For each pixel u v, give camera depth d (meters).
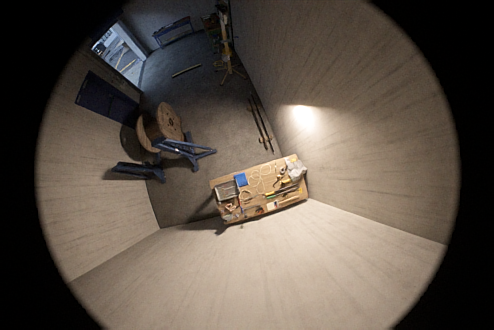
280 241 0.963
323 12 0.234
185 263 0.909
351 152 0.748
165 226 2.521
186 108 2.571
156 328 0.176
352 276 0.332
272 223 1.401
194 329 0.238
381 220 0.523
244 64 2.475
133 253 1.150
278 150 2.553
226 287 0.564
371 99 0.406
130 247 1.389
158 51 2.629
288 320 0.257
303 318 0.243
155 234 2.069
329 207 1.212
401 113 0.253
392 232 0.383
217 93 2.577
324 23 0.313
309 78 0.846
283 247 0.860
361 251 0.443
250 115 2.566
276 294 0.435
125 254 1.095
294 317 0.264
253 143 2.555
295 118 1.450
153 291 0.484
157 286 0.550
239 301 0.435
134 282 0.533
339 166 0.944
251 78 2.487
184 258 1.008
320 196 1.442
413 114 0.184
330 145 0.986
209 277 0.684
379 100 0.356
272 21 0.692
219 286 0.579
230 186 1.658
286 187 1.643
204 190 2.538
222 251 1.053
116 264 0.765
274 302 0.385
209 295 0.500
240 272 0.696
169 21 1.641
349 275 0.349
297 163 1.665
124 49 2.611
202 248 1.192
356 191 0.783
